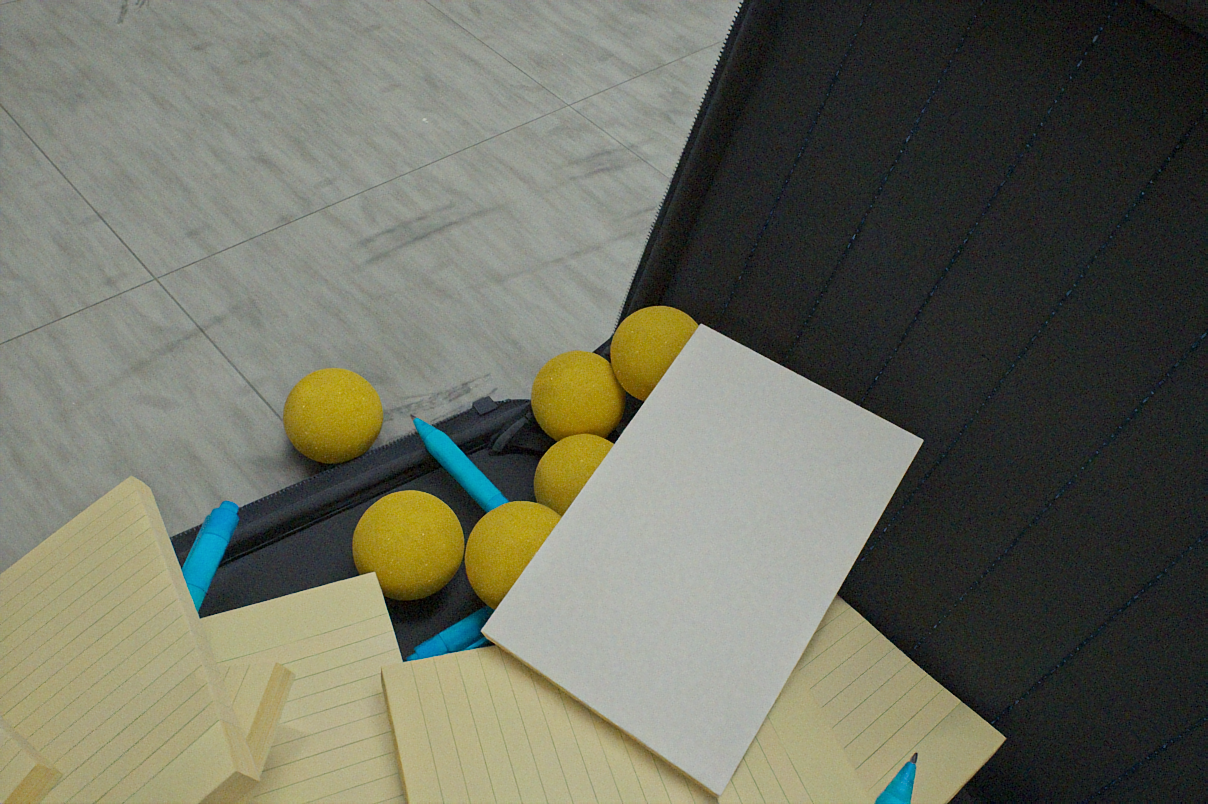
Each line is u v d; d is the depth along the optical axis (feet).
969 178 1.097
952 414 1.185
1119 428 1.034
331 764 1.059
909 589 1.297
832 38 1.193
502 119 2.189
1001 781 1.254
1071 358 1.054
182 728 0.913
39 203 1.813
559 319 1.803
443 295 1.802
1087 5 0.959
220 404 1.572
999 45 1.036
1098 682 1.117
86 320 1.647
